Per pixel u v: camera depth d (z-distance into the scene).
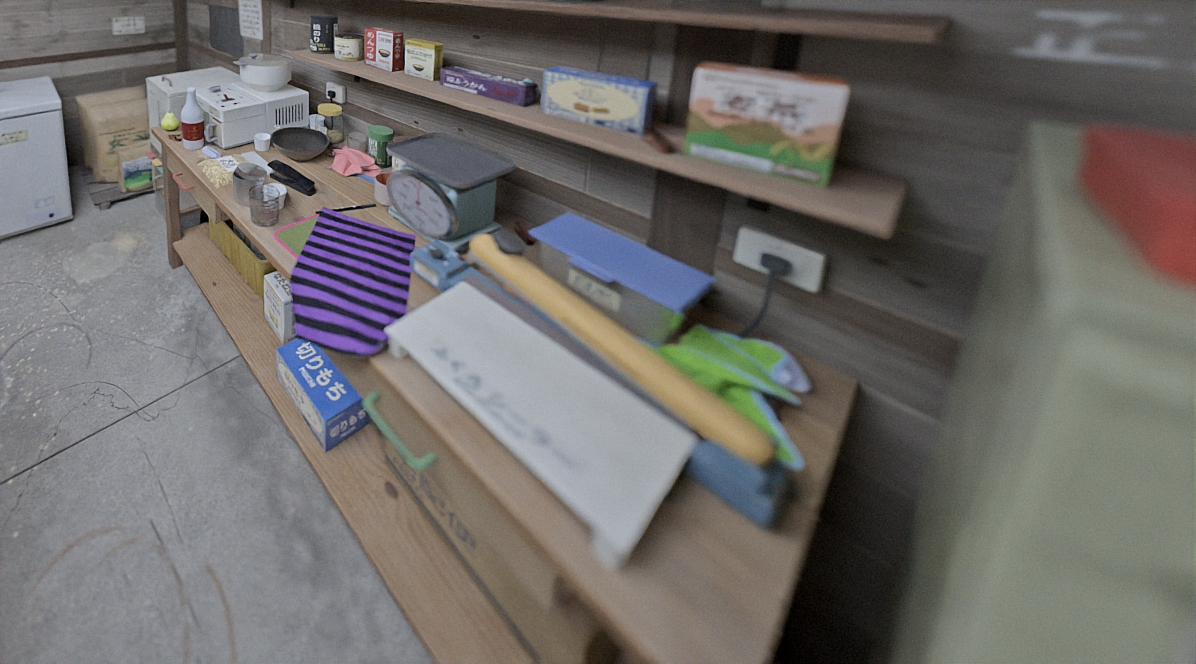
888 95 0.590
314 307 0.788
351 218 1.041
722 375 0.615
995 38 0.522
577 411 0.559
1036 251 0.300
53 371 1.285
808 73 0.647
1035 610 0.227
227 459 1.049
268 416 1.146
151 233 1.933
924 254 0.578
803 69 0.651
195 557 0.877
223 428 1.118
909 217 0.585
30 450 1.076
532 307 0.729
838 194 0.547
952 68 0.548
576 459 0.506
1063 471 0.217
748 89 0.603
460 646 0.684
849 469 0.653
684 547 0.456
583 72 0.819
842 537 0.664
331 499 0.967
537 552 0.484
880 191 0.552
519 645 0.684
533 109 0.871
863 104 0.608
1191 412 0.191
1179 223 0.241
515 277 0.689
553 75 0.828
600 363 0.624
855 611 0.661
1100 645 0.213
